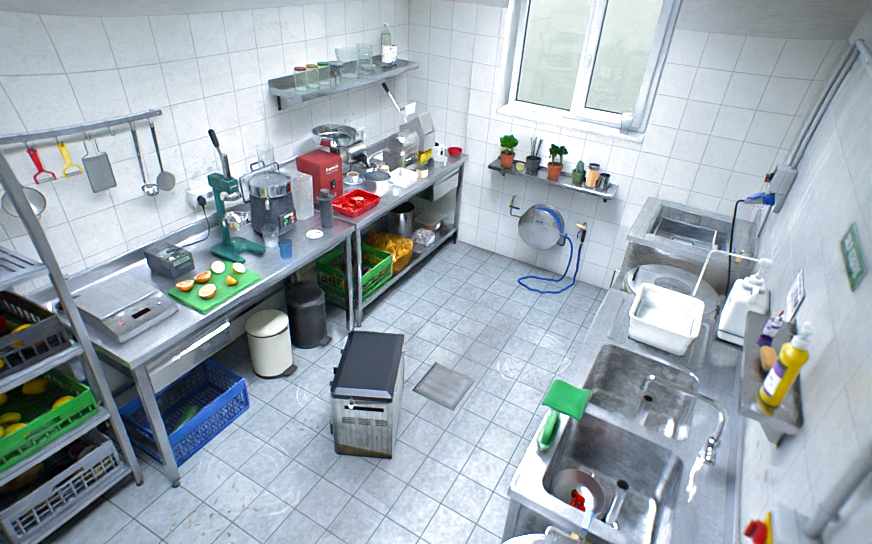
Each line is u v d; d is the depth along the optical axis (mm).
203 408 2978
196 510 2480
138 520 2436
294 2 3075
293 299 3302
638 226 3339
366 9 3651
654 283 3187
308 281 3802
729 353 2369
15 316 2191
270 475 2655
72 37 2169
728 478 1776
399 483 2661
